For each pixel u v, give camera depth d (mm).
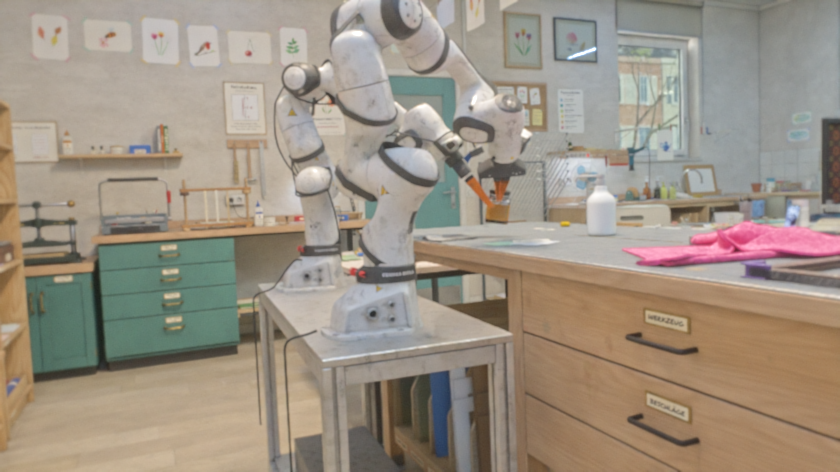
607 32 6052
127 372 3800
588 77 5981
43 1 4129
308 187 1837
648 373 1061
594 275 1110
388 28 1216
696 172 6577
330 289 1896
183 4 4481
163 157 4368
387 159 1234
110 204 4341
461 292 5514
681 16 6409
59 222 3787
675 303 982
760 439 856
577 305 1214
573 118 5925
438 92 5342
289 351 4155
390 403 2309
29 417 3052
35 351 3590
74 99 4225
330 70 1872
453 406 1878
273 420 2104
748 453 875
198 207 4580
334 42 1216
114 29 4305
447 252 1669
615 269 1062
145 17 4383
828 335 759
